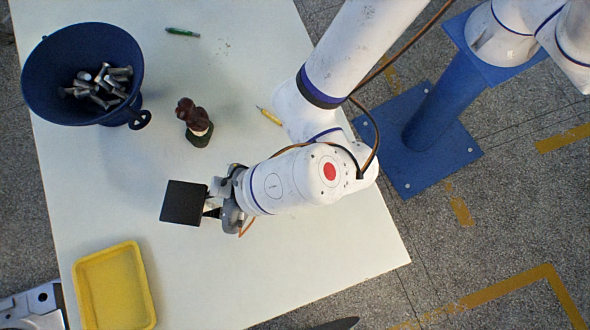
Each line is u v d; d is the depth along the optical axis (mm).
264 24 1039
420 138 1610
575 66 766
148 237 868
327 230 872
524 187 1704
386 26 532
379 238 867
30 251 1622
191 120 837
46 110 824
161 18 1045
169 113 960
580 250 1622
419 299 1563
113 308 820
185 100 795
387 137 1763
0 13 1982
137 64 872
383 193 1696
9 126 1794
